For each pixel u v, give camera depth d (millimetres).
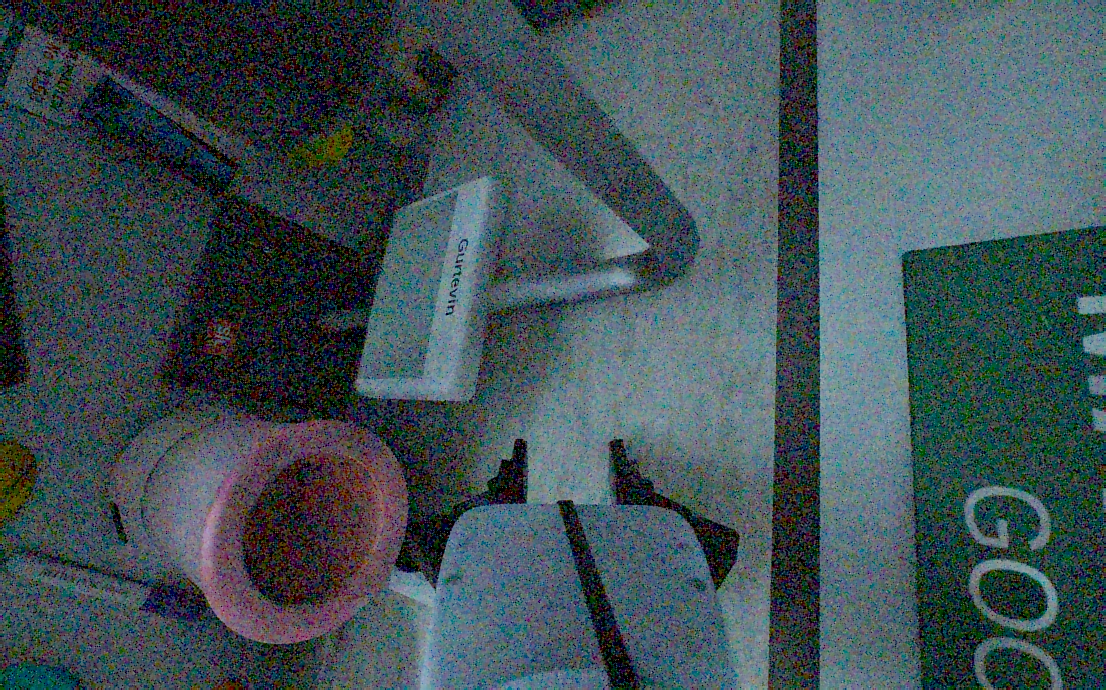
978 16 260
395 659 391
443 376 292
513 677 130
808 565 240
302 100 98
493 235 319
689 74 371
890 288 251
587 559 166
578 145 155
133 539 349
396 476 328
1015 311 211
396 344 331
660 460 302
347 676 420
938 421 217
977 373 213
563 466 344
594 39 450
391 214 560
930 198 251
